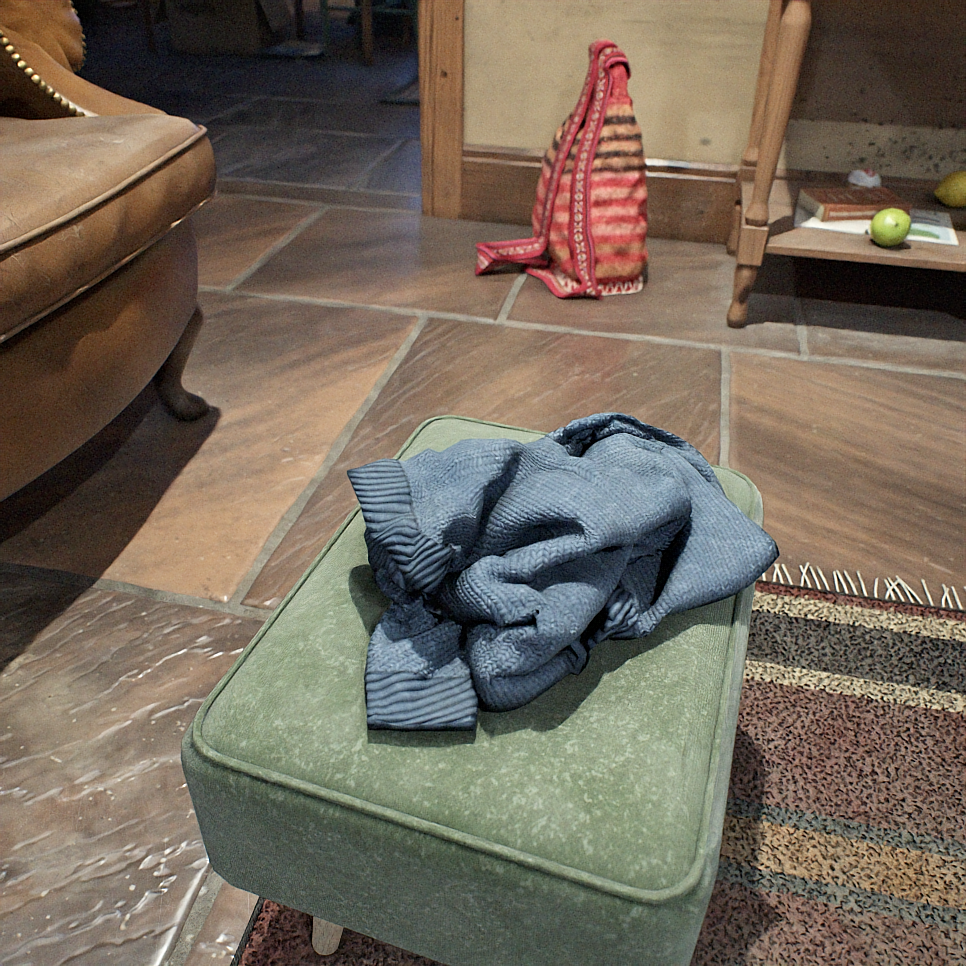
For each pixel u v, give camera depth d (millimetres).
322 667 560
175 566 1114
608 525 546
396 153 2703
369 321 1715
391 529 548
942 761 876
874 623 1039
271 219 2186
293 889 553
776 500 1250
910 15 1770
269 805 508
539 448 603
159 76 3584
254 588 1081
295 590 637
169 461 1307
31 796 839
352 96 3345
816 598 1071
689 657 571
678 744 514
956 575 1124
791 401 1483
